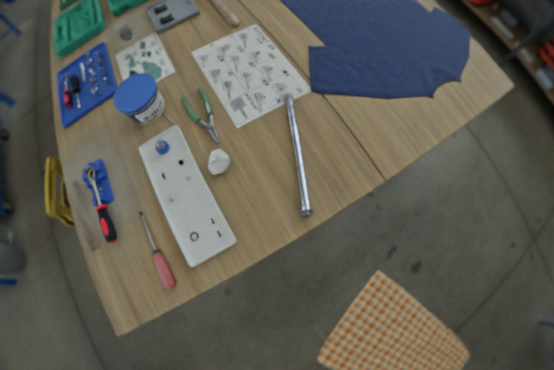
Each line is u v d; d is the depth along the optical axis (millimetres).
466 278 1214
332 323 1170
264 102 581
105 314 1157
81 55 627
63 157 548
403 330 1144
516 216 1308
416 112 581
